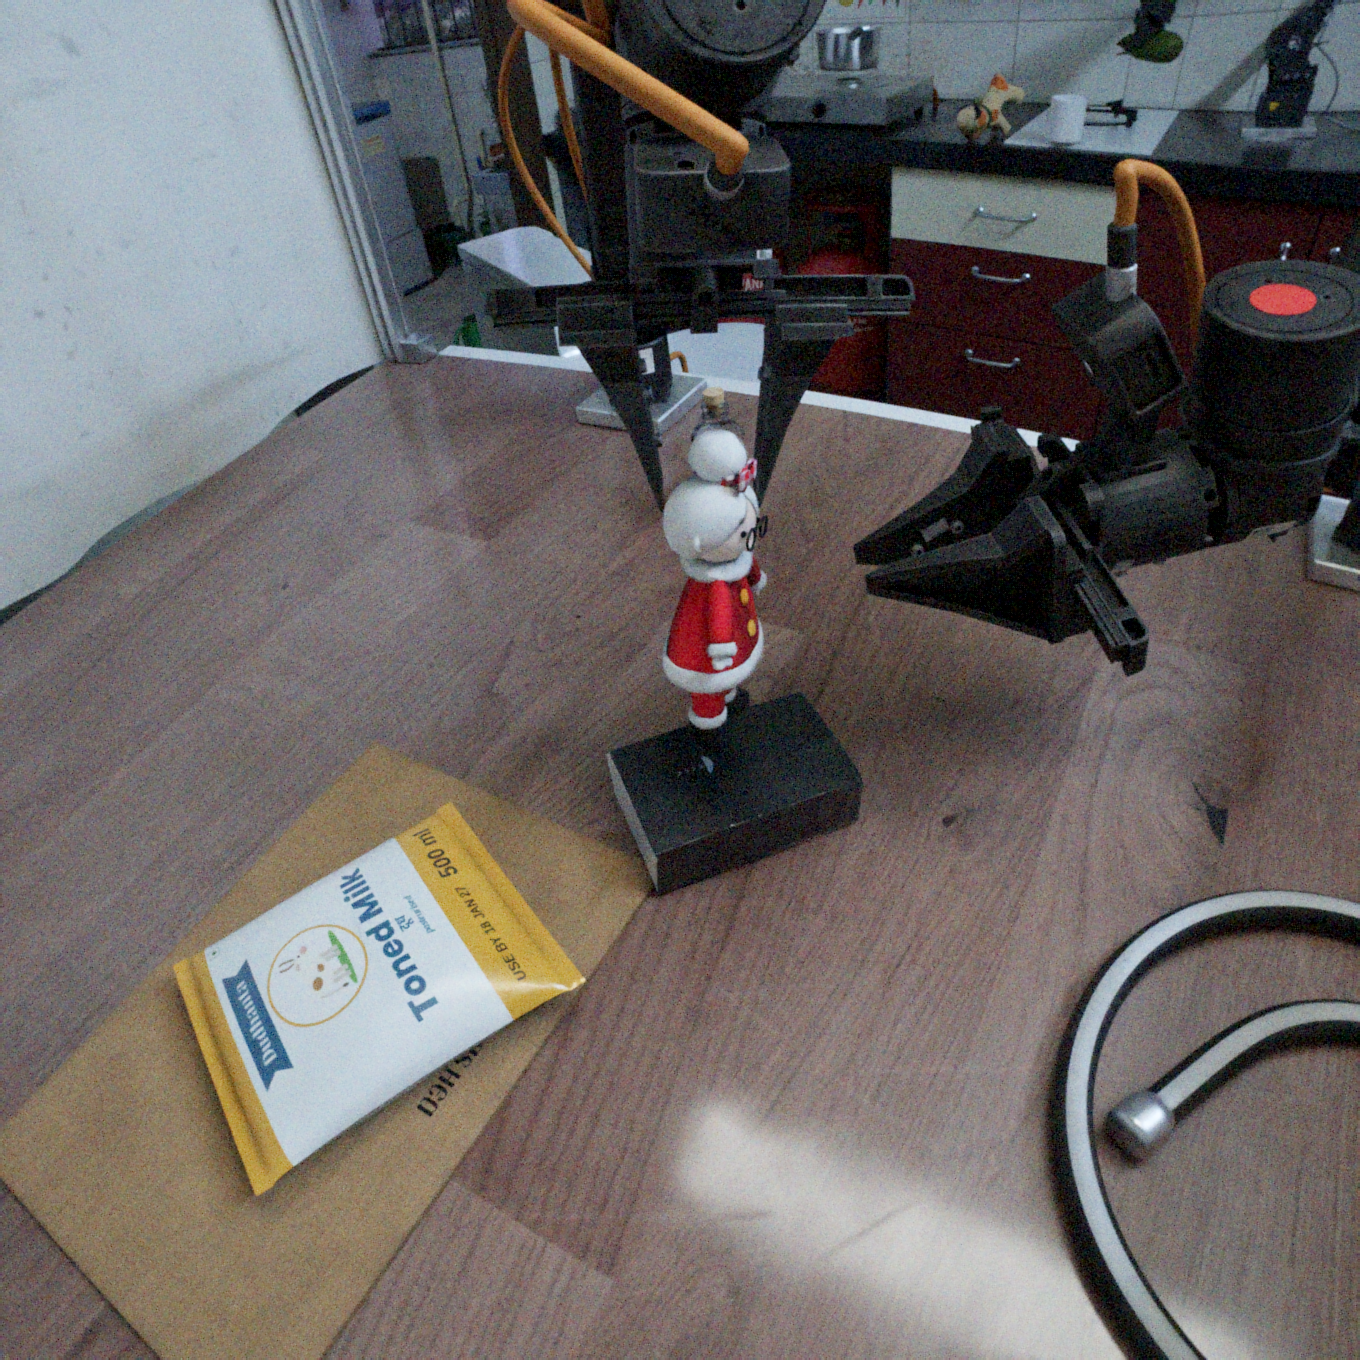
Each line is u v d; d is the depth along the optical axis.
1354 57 1.788
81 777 0.562
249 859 0.496
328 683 0.600
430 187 4.245
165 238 0.744
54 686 0.639
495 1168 0.359
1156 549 0.358
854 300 0.346
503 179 2.934
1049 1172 0.331
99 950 0.459
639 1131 0.366
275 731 0.572
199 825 0.519
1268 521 0.349
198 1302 0.324
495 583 0.660
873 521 0.664
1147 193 1.731
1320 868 0.410
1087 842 0.441
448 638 0.619
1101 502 0.339
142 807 0.535
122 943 0.461
